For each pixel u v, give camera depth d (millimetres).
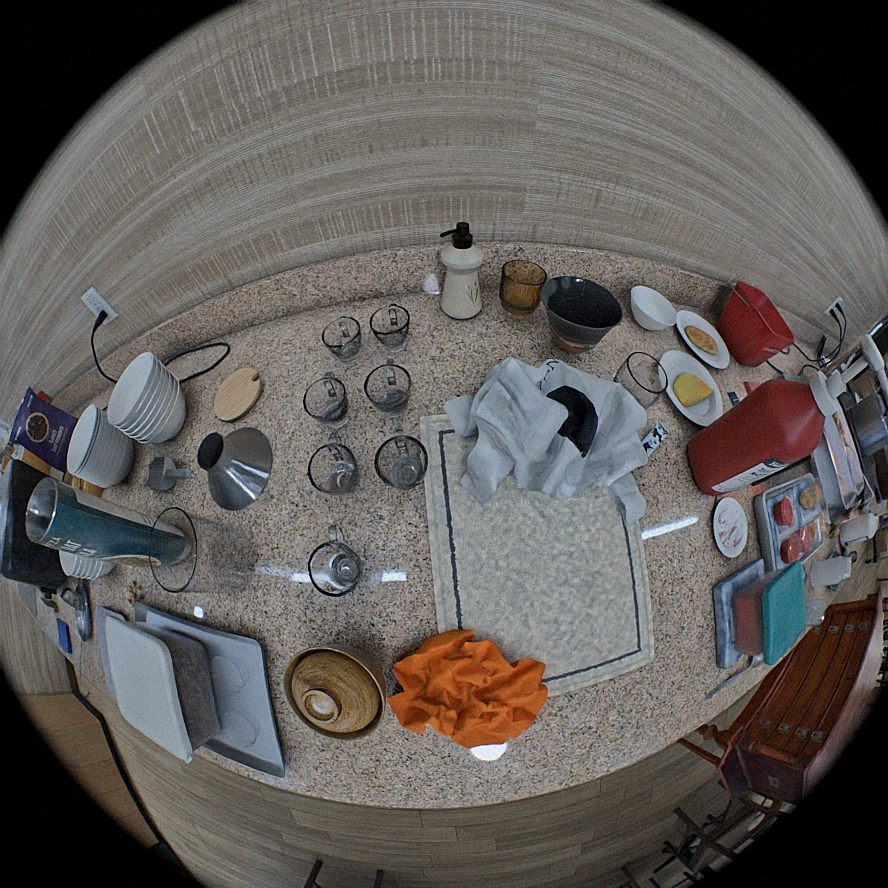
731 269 424
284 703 281
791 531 306
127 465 389
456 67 157
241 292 439
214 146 177
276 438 427
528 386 315
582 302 441
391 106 209
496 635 322
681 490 384
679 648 294
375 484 399
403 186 340
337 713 194
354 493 394
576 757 245
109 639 191
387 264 464
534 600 337
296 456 415
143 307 377
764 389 228
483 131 257
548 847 540
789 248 282
